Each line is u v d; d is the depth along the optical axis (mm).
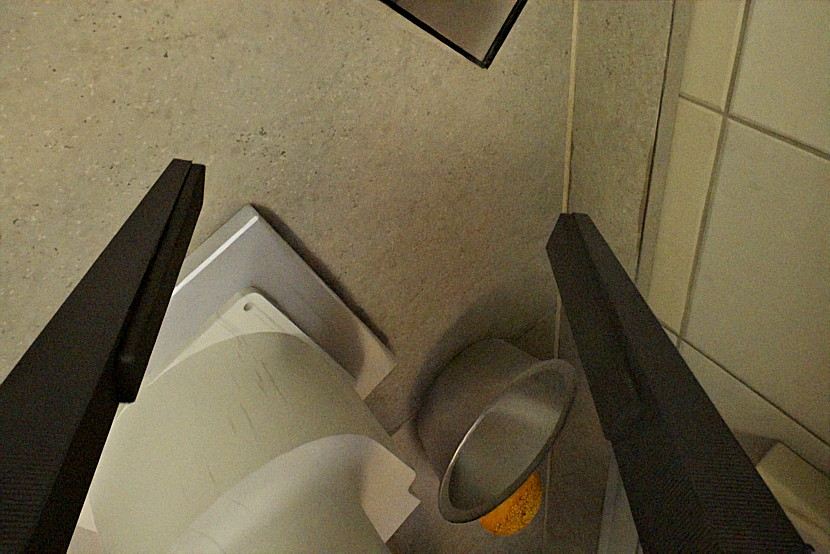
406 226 391
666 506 66
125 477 267
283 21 287
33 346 61
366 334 382
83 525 297
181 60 264
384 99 341
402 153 365
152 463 263
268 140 305
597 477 600
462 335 475
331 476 277
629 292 86
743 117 365
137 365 67
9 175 240
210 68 274
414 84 351
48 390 58
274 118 303
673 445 67
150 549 242
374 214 369
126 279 71
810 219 353
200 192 91
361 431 289
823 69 319
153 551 240
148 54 255
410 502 335
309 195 334
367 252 378
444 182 397
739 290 411
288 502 260
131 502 258
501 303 493
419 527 545
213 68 274
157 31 254
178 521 242
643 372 74
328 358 361
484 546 646
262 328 321
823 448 400
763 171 367
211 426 268
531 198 465
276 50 290
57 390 58
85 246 268
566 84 439
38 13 226
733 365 438
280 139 309
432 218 403
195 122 279
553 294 540
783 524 61
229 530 250
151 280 73
